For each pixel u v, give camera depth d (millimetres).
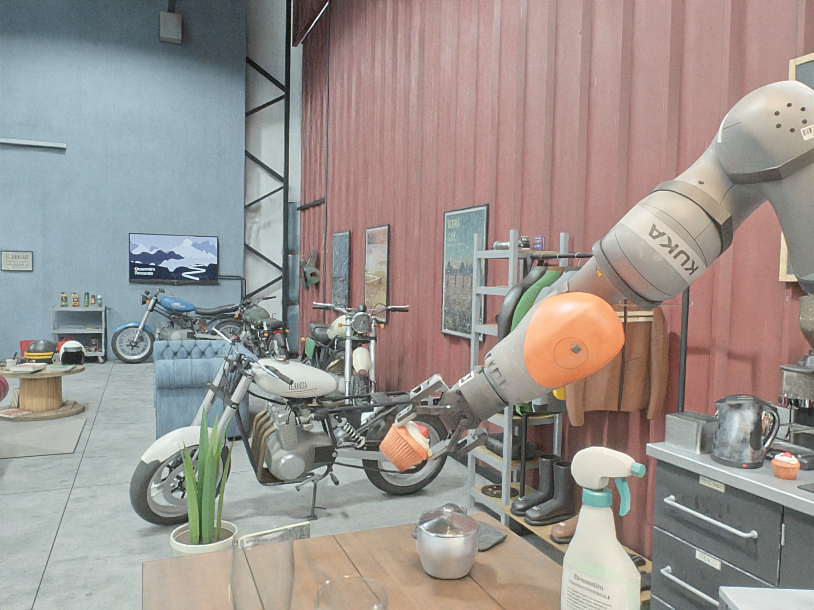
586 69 3593
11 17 9262
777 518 1803
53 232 9635
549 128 3918
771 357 2538
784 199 796
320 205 9767
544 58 3925
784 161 772
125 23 9860
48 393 6206
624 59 3286
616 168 3324
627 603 793
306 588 970
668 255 850
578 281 999
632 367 2894
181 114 10257
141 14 9942
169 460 3438
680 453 2129
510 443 3587
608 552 812
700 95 2866
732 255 2709
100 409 6525
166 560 1051
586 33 3584
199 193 10434
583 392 2777
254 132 11016
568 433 3704
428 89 5634
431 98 5575
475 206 4702
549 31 3891
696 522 2071
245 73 10614
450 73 5138
